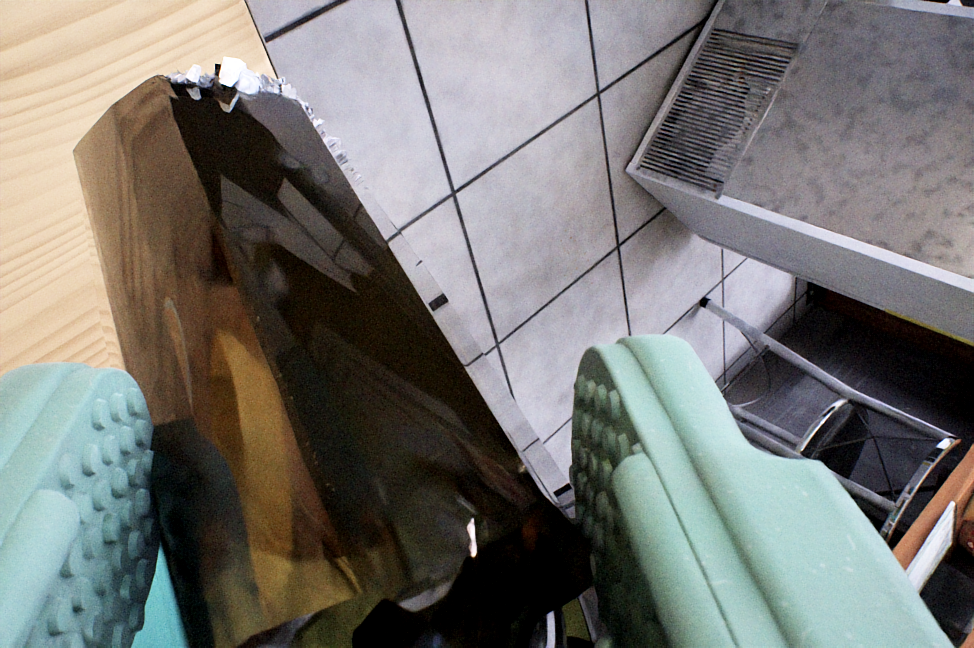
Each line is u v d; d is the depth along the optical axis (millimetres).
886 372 2564
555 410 1991
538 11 1426
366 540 70
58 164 294
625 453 73
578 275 1827
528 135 1535
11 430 68
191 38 308
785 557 55
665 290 2117
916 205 1384
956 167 1362
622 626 78
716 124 1669
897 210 1400
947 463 2287
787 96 1580
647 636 67
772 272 2516
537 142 1560
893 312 1750
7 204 288
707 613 53
